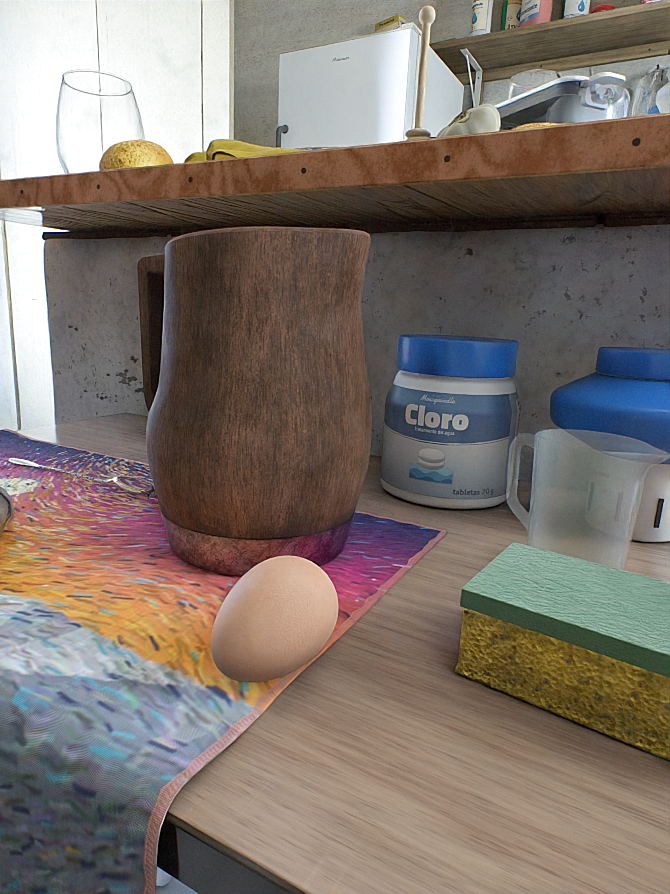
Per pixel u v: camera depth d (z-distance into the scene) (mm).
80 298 801
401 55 2066
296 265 284
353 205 495
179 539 326
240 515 301
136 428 678
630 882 158
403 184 406
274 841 165
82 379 827
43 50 2153
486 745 205
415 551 364
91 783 183
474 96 2597
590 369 508
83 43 2105
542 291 515
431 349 430
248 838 166
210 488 297
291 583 224
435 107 2304
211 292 287
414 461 445
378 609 293
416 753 200
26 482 462
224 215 585
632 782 192
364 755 198
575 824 175
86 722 200
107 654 245
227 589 305
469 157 381
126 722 202
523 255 518
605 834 172
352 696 227
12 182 599
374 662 250
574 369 514
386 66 2097
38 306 2385
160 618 275
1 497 366
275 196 470
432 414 431
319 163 433
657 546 393
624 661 204
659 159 333
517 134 365
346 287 298
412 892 153
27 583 303
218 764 191
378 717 216
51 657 240
